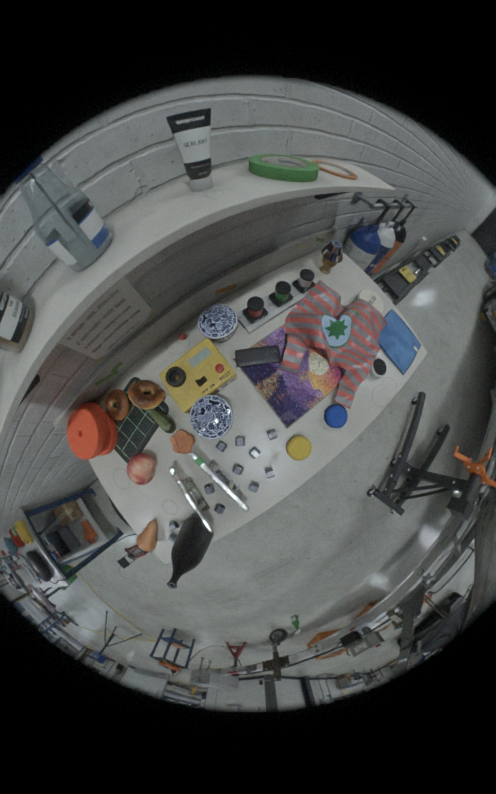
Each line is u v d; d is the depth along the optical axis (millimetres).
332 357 565
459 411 1447
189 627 1088
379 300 543
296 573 1254
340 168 198
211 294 535
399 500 1216
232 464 529
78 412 421
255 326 558
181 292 471
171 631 1047
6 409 128
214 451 533
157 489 515
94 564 1189
